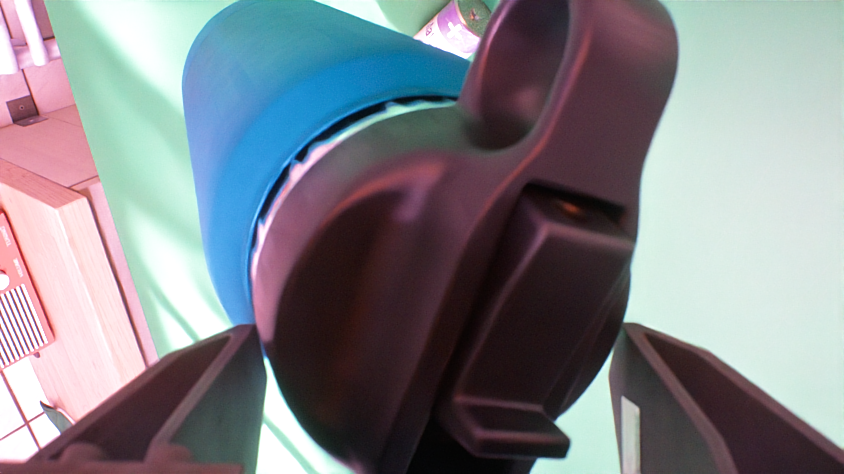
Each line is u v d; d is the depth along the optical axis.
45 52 0.964
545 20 0.096
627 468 0.110
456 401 0.087
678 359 0.106
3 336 0.910
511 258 0.081
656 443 0.096
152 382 0.101
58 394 1.130
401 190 0.087
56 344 0.997
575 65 0.077
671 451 0.089
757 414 0.096
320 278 0.089
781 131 0.273
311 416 0.097
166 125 0.569
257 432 0.118
